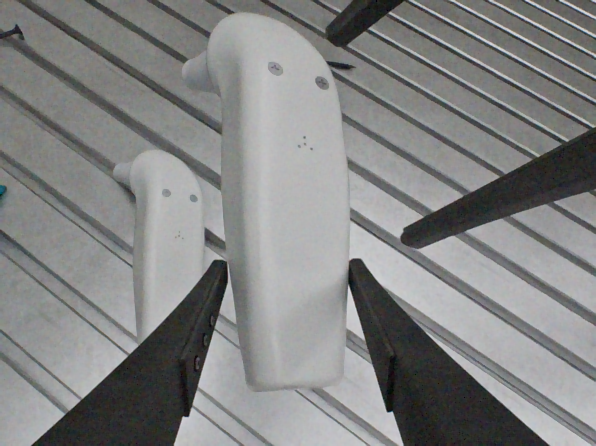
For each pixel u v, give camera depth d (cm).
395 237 32.7
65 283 26.9
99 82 35.5
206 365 25.8
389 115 39.2
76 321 25.8
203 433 24.0
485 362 29.5
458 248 33.1
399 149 37.7
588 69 48.4
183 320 9.5
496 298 31.5
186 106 36.5
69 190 30.1
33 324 25.3
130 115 34.4
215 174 33.0
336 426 25.3
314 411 25.5
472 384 7.2
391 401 8.5
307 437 24.8
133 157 32.3
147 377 7.3
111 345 25.5
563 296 32.8
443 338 30.5
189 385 8.4
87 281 27.1
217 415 25.6
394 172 35.9
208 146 34.0
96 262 27.8
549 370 29.3
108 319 26.8
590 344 30.9
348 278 13.8
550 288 33.0
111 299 26.8
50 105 33.5
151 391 7.0
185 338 8.8
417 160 37.4
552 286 32.9
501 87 44.1
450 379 7.3
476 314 30.5
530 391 28.8
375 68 42.2
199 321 9.6
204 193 31.8
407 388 7.4
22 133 31.8
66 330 25.5
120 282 27.4
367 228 33.9
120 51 37.6
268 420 24.9
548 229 35.6
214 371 25.7
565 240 35.3
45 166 30.7
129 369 7.6
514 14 52.0
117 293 27.1
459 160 37.9
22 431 22.6
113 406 6.6
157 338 8.7
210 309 10.7
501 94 43.5
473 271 32.3
